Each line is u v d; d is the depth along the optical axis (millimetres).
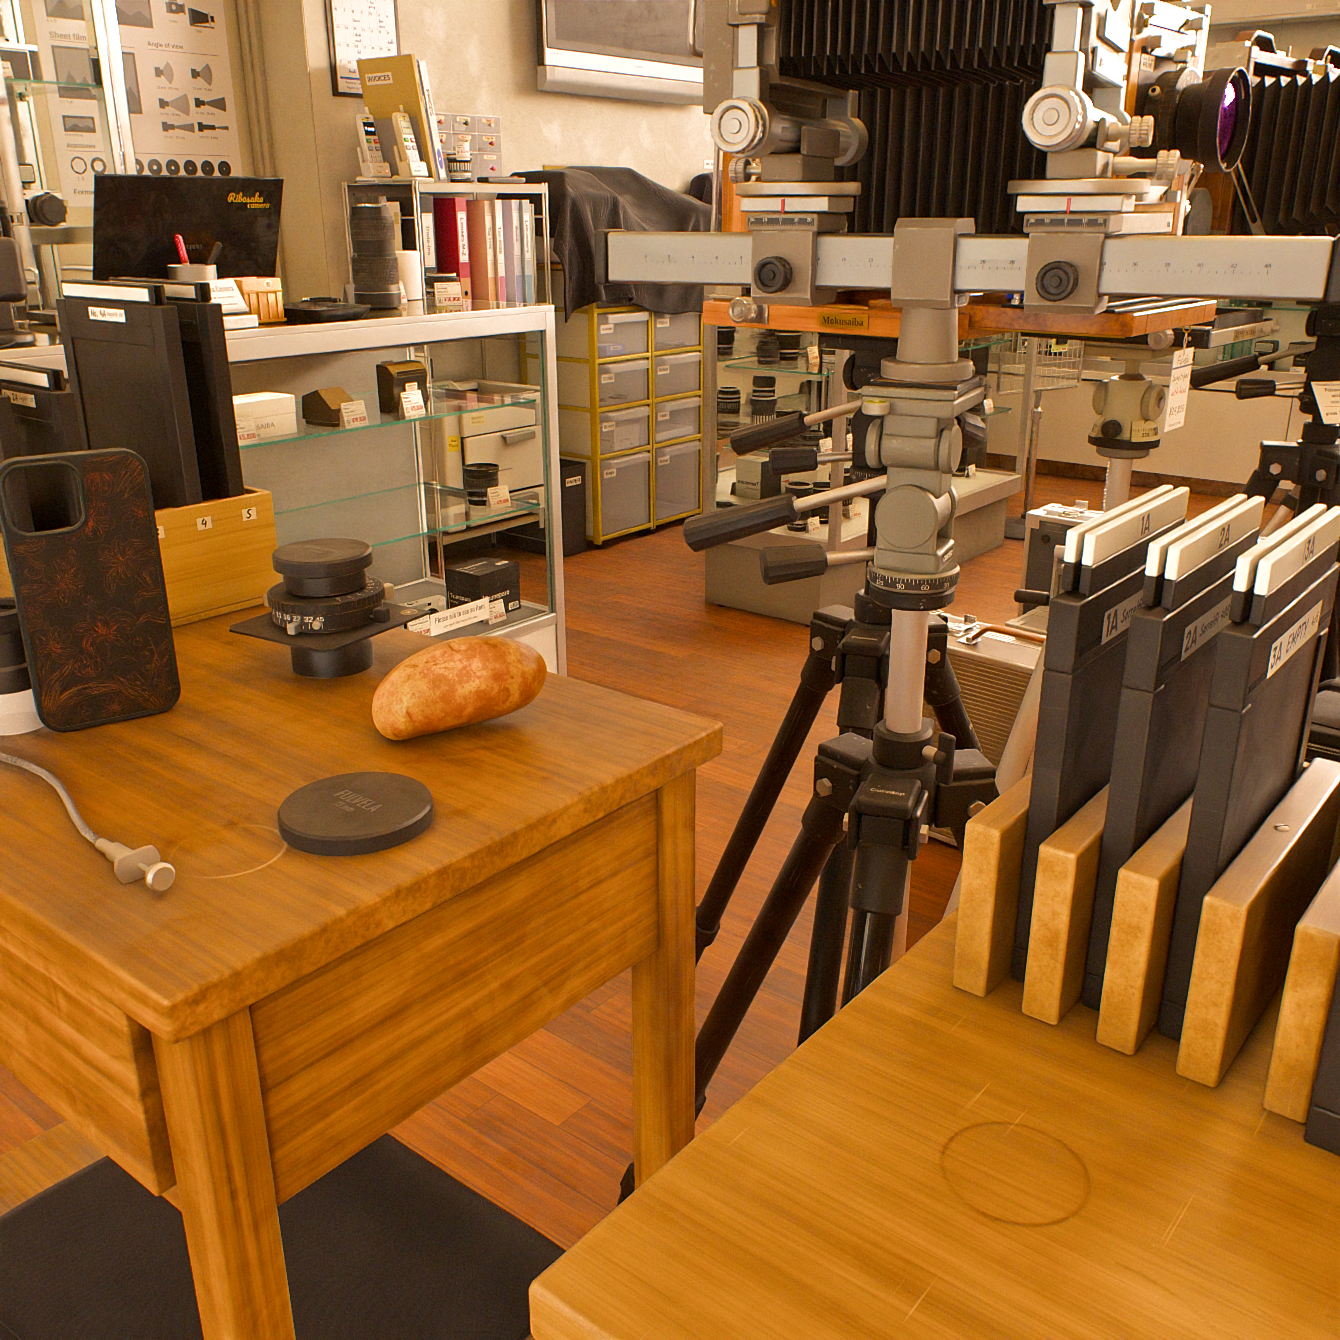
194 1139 553
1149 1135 432
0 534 866
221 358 950
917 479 883
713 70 798
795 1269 378
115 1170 1084
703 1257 382
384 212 2306
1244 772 460
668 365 4379
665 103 4601
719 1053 1247
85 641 755
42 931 566
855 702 1226
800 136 831
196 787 692
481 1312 945
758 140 770
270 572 1011
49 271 3002
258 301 2035
